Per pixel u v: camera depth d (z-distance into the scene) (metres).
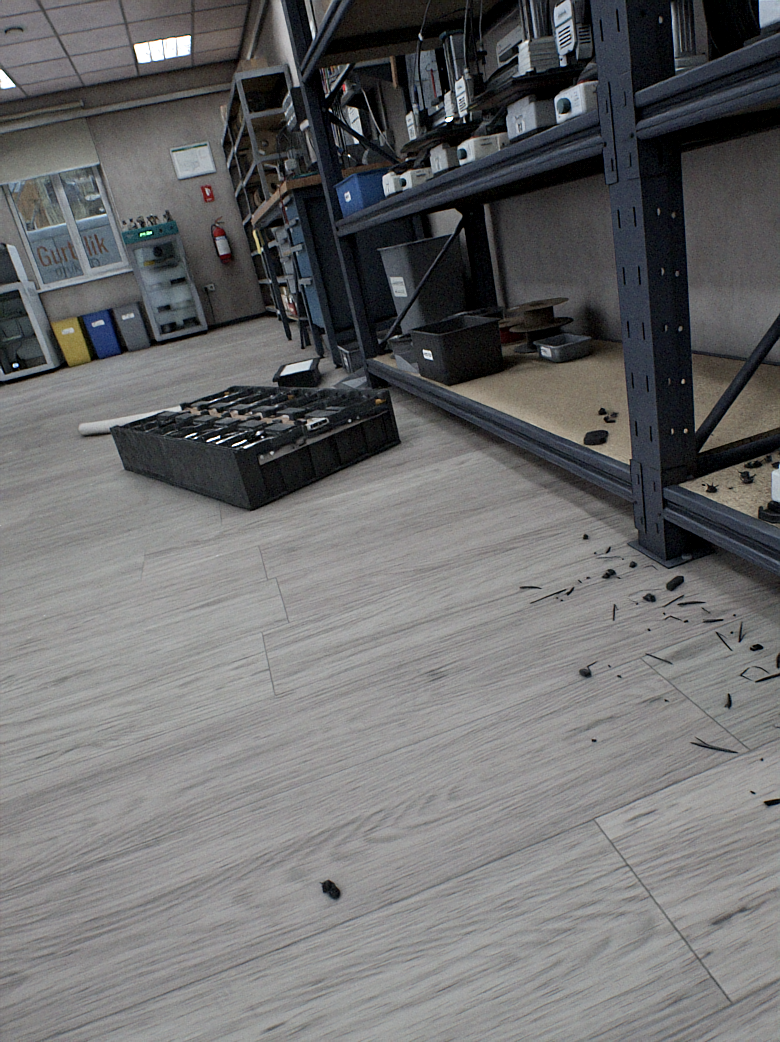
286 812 0.738
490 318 1.963
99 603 1.366
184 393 3.811
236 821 0.741
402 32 2.087
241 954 0.591
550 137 1.000
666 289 0.900
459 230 2.681
